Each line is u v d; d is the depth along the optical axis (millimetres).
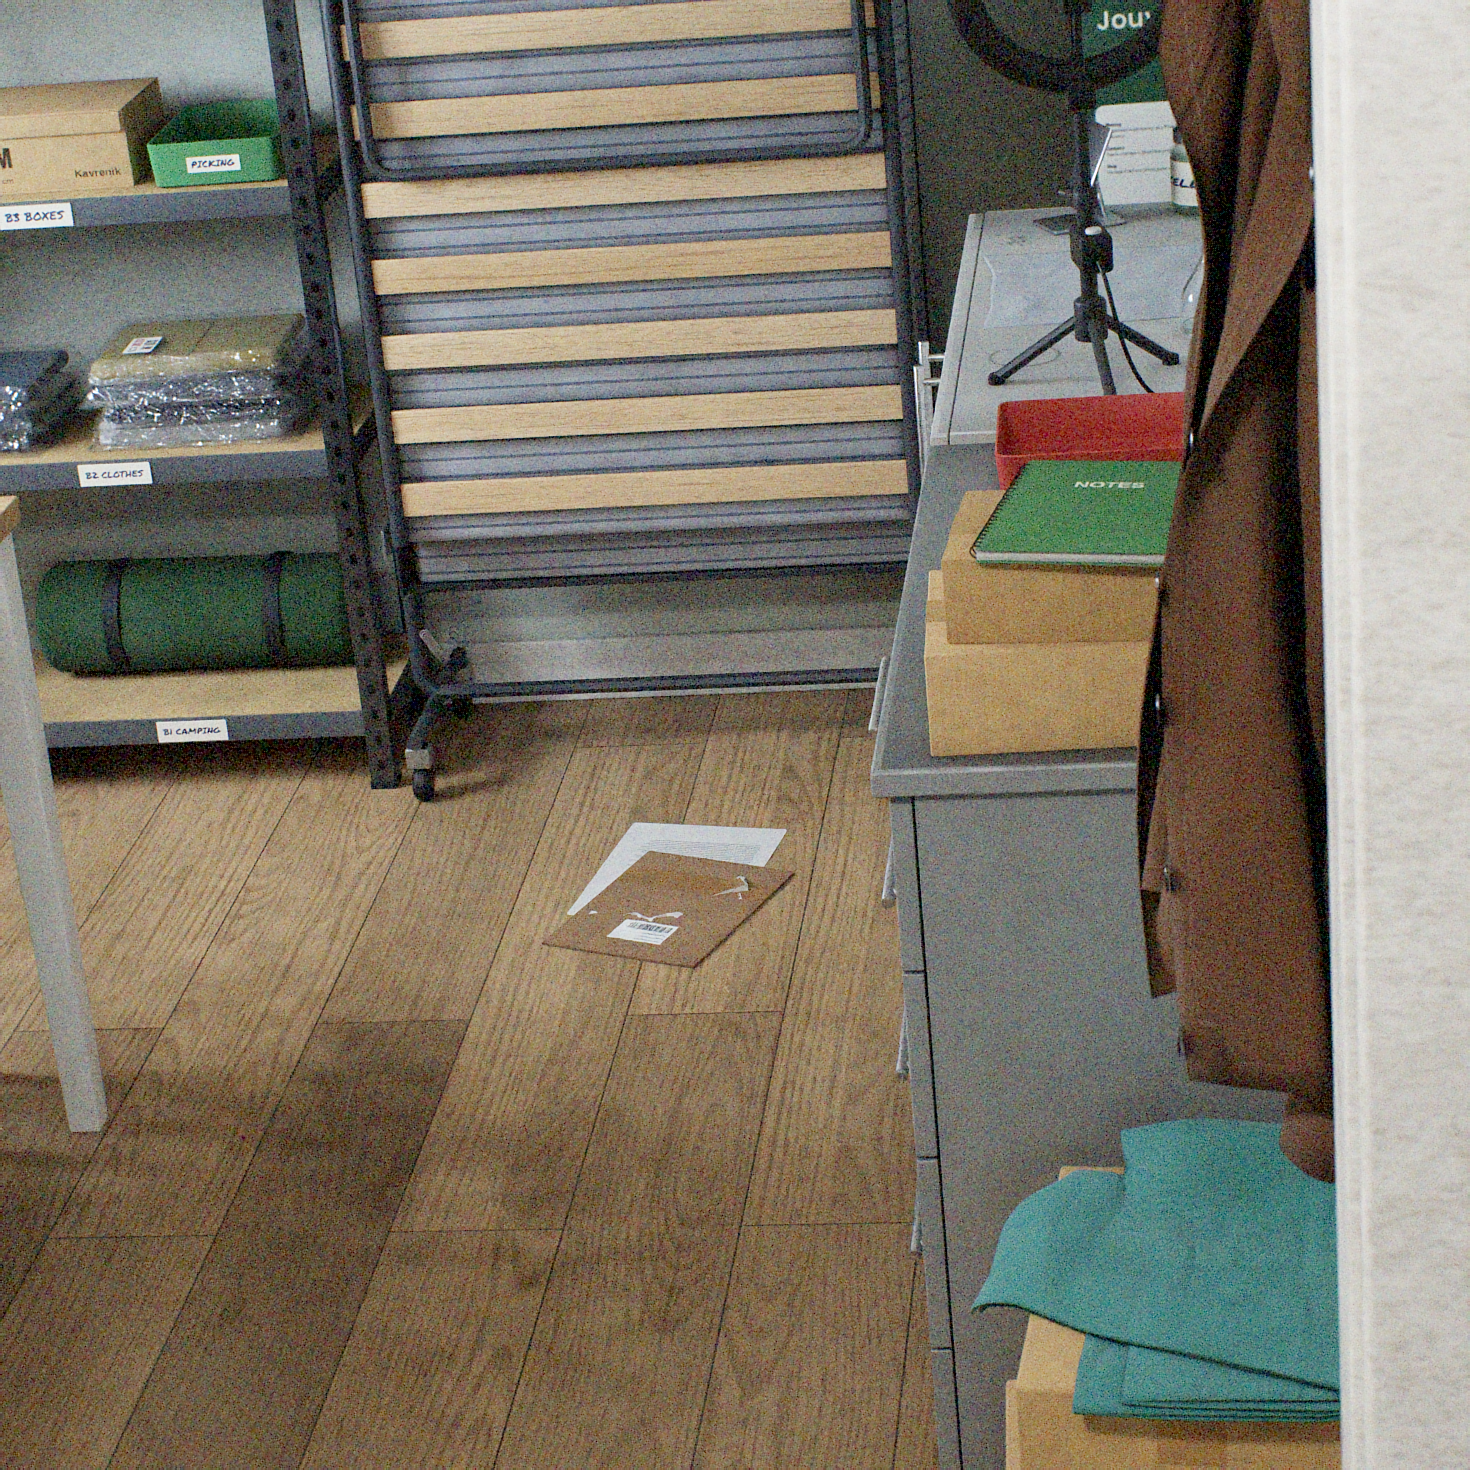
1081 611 2558
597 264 4307
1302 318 1829
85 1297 3493
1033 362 3543
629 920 4204
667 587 4840
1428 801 1374
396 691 4696
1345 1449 1587
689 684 4661
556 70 4231
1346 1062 1440
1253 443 1871
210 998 4111
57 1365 3378
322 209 4380
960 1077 2693
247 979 4151
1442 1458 1496
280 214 4361
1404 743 1365
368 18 4230
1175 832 1960
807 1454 3128
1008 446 3269
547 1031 3955
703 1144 3678
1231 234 1883
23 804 3662
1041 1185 2724
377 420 4416
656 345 4341
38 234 4731
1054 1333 2441
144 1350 3390
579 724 4823
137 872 4476
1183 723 1937
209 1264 3533
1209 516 1891
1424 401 1309
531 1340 3346
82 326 4778
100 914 4364
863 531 4522
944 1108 2706
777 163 4231
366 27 4218
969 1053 2684
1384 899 1393
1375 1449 1498
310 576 4714
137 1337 3413
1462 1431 1489
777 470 4390
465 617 4892
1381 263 1289
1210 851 1943
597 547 4571
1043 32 4474
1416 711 1359
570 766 4684
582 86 4236
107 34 4609
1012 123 4526
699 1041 3899
